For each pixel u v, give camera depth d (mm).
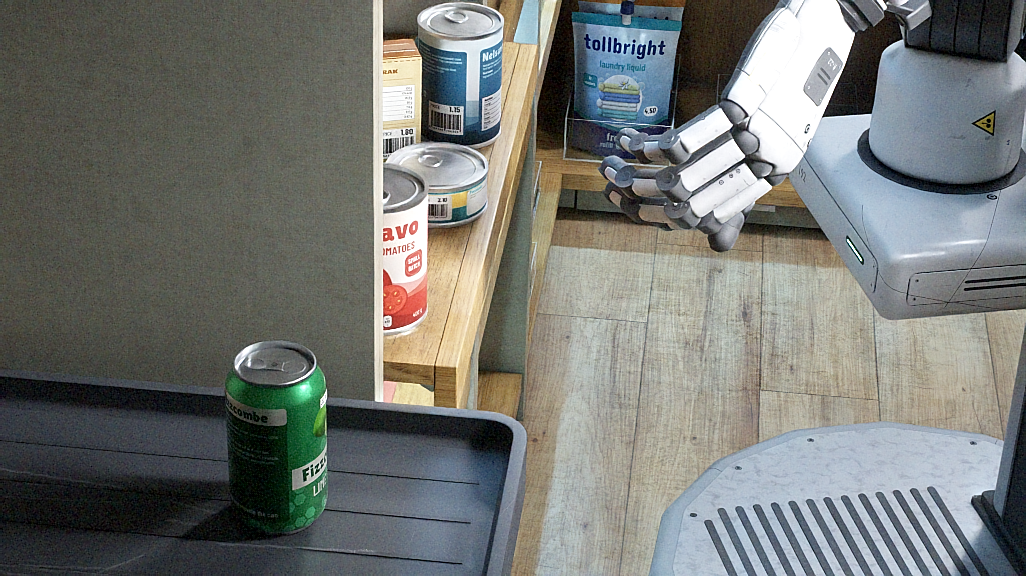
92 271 1546
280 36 1434
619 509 2955
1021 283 2009
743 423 3146
